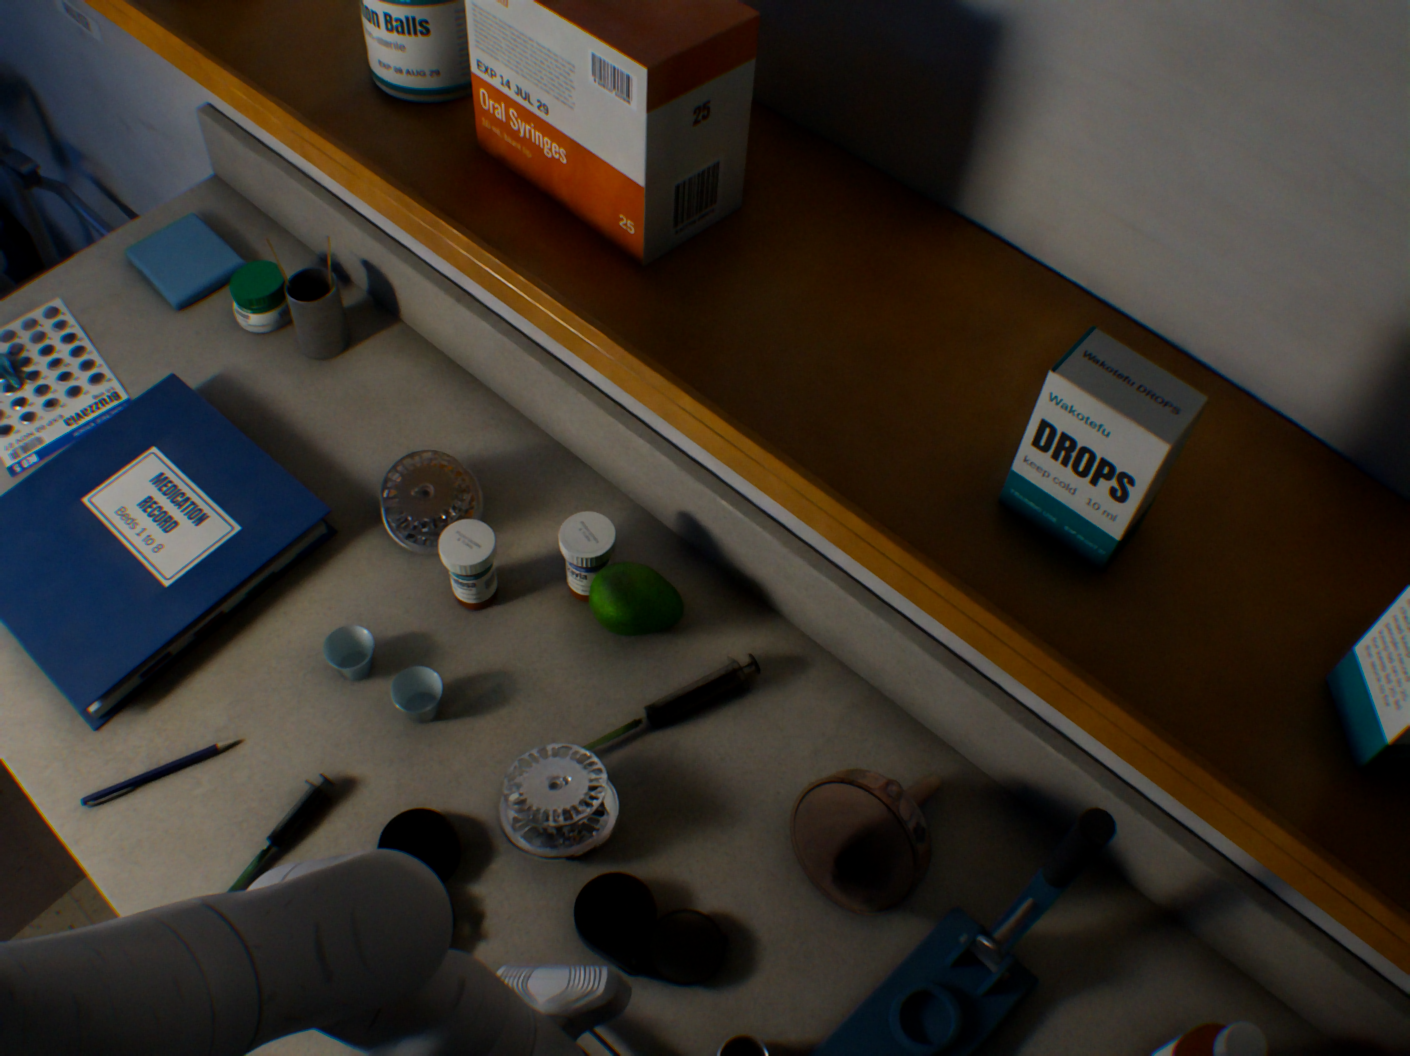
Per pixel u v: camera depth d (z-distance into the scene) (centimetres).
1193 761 50.2
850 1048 89.6
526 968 69.2
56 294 133.5
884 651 104.8
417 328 131.5
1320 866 48.0
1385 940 47.7
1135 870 97.9
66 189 182.7
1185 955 96.4
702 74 60.3
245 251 138.8
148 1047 40.5
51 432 121.4
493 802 101.4
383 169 71.5
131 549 109.3
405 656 109.0
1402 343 56.4
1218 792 50.1
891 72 69.0
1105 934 97.3
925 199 72.6
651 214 64.8
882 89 70.3
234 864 96.5
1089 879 100.1
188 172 159.2
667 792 102.9
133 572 107.9
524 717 106.2
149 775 99.7
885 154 73.4
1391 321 56.1
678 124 61.5
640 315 65.3
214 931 45.3
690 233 68.7
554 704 107.1
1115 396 50.9
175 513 112.0
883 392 63.1
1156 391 51.2
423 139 73.4
